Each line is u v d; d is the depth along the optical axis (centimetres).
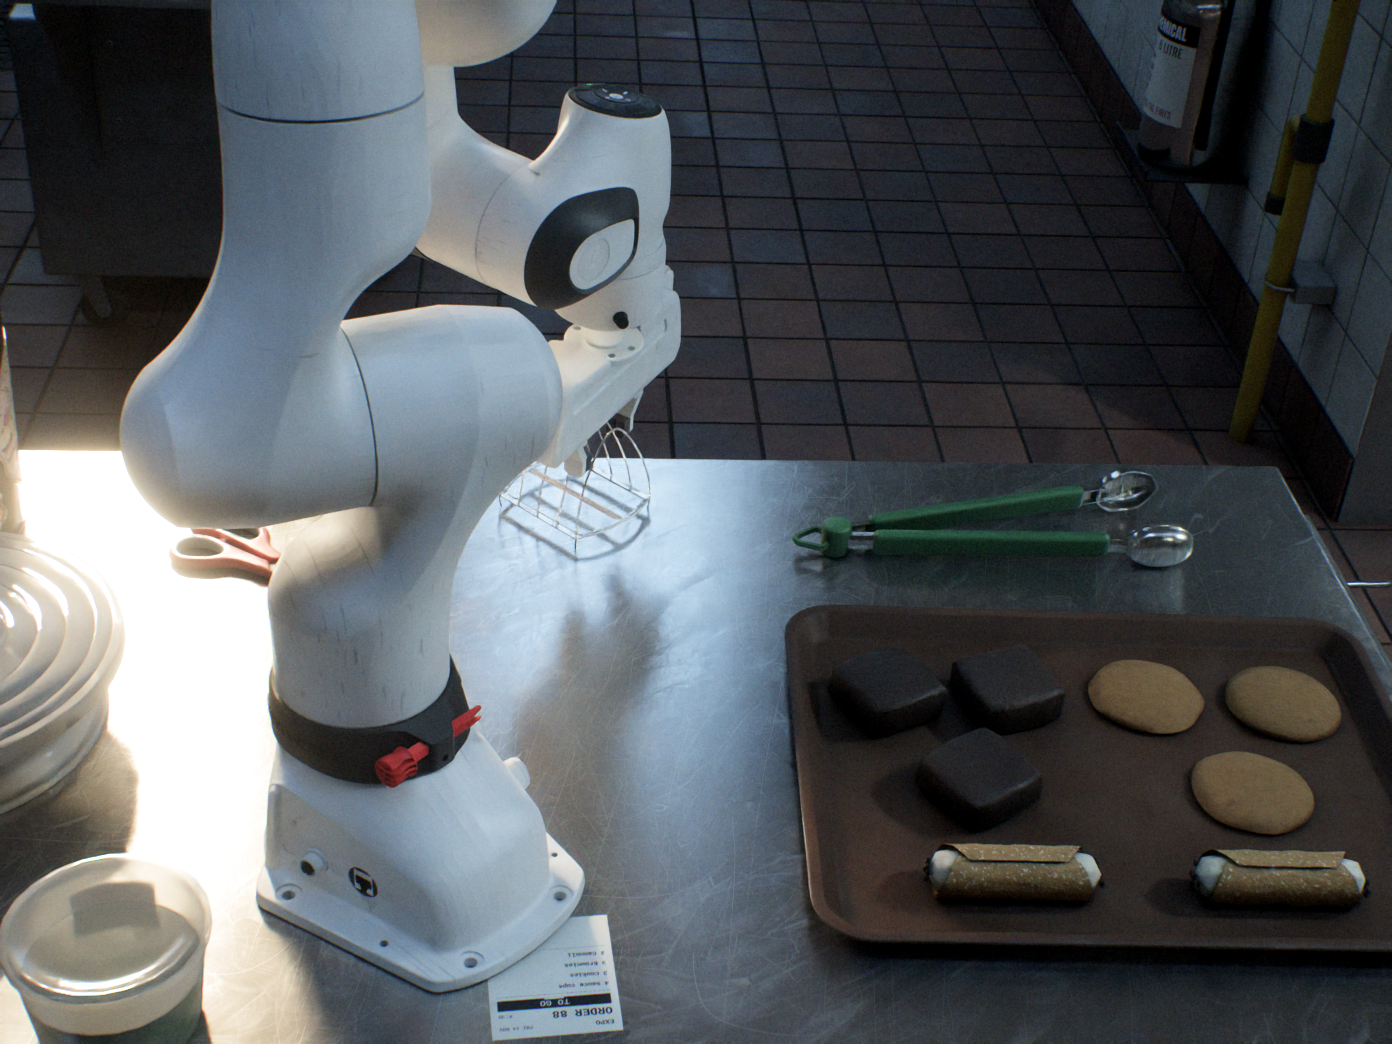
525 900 126.1
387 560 116.1
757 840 134.8
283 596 118.1
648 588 158.2
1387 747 144.7
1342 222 334.3
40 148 342.1
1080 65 498.1
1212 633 155.1
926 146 459.9
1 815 132.7
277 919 126.3
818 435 350.3
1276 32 365.7
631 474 171.9
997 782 136.2
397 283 389.0
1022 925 128.9
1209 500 173.7
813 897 127.5
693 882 131.1
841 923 125.8
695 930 127.5
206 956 123.3
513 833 124.5
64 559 145.3
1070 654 153.4
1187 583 163.0
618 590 157.7
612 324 149.0
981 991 124.5
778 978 124.5
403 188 104.4
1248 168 379.5
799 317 386.6
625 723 144.2
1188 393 370.2
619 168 139.8
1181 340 387.6
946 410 360.1
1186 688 148.9
